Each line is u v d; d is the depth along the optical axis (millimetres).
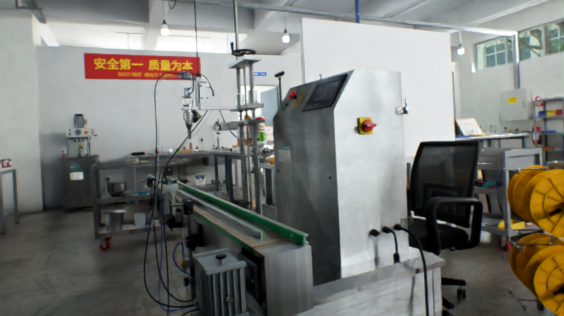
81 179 5635
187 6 6813
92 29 8038
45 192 5936
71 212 5535
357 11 5271
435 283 1370
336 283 1172
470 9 7528
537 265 1714
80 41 8902
